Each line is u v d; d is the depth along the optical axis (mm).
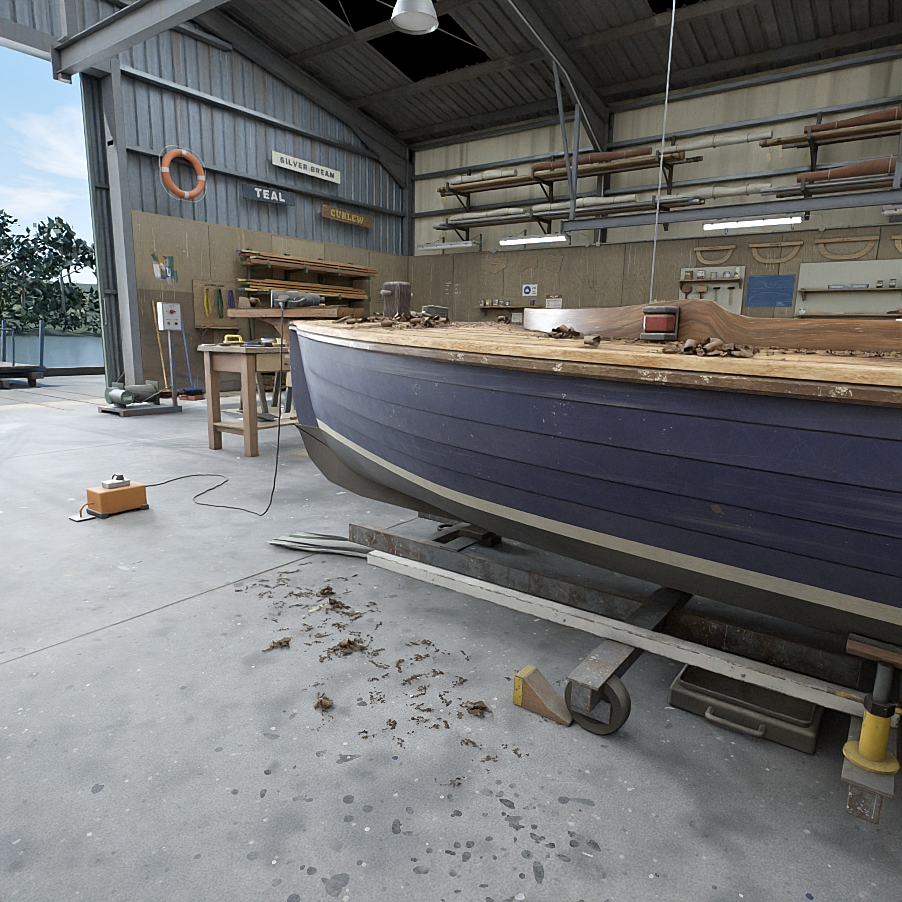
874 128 7557
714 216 8276
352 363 1836
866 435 863
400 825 1236
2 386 9335
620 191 9967
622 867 1149
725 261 9145
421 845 1190
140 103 8265
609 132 10069
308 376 2893
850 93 8185
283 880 1108
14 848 1164
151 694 1661
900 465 847
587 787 1351
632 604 1923
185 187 8902
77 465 4356
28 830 1206
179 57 8596
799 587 1090
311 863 1145
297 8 8704
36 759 1404
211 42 8839
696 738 1524
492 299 11543
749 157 8974
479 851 1178
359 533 2594
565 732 1537
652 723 1579
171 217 8563
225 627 2041
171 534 2946
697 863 1161
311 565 2593
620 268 10065
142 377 8526
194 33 8579
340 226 11318
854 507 911
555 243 10907
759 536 1049
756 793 1343
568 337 1313
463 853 1172
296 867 1135
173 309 6997
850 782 1138
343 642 1905
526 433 1288
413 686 1723
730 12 7682
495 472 1435
